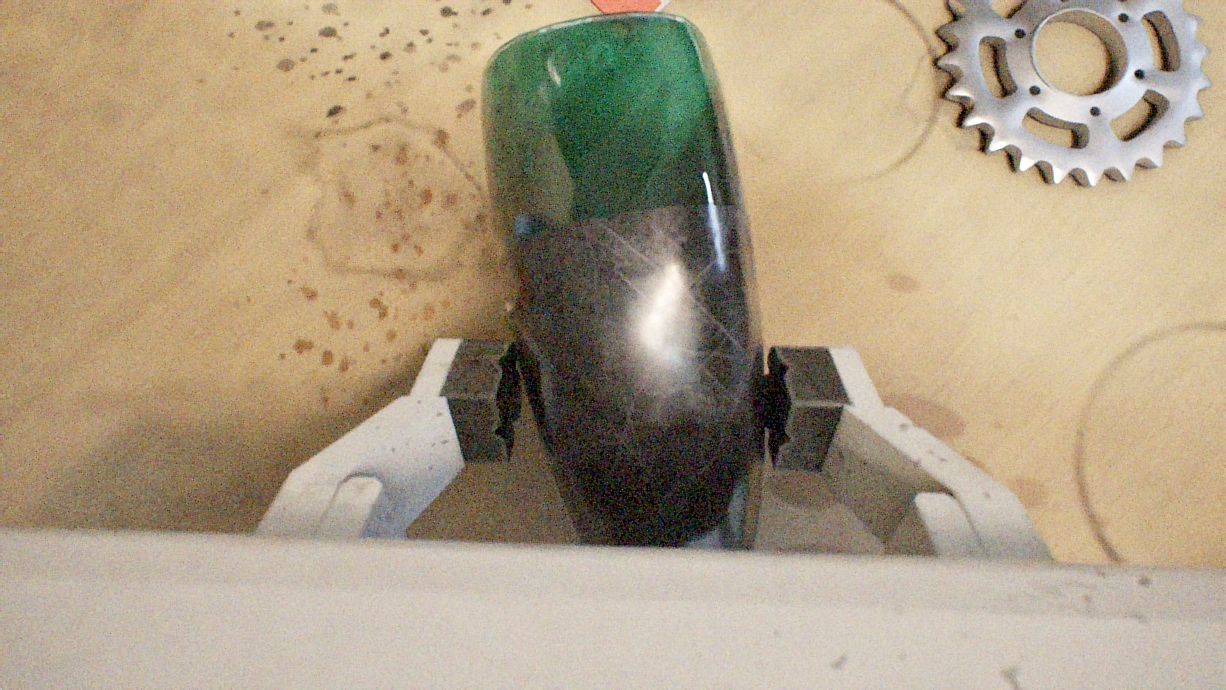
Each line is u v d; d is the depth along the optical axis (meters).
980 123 0.144
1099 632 0.051
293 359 0.141
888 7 0.151
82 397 0.141
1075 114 0.143
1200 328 0.141
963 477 0.075
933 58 0.149
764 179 0.146
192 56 0.151
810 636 0.051
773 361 0.100
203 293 0.143
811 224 0.144
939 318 0.141
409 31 0.151
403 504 0.089
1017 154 0.143
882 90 0.149
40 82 0.151
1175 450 0.137
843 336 0.141
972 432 0.138
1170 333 0.141
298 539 0.062
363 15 0.152
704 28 0.151
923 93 0.148
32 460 0.139
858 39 0.150
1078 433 0.138
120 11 0.153
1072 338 0.141
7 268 0.145
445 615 0.053
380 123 0.148
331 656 0.051
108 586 0.056
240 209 0.146
